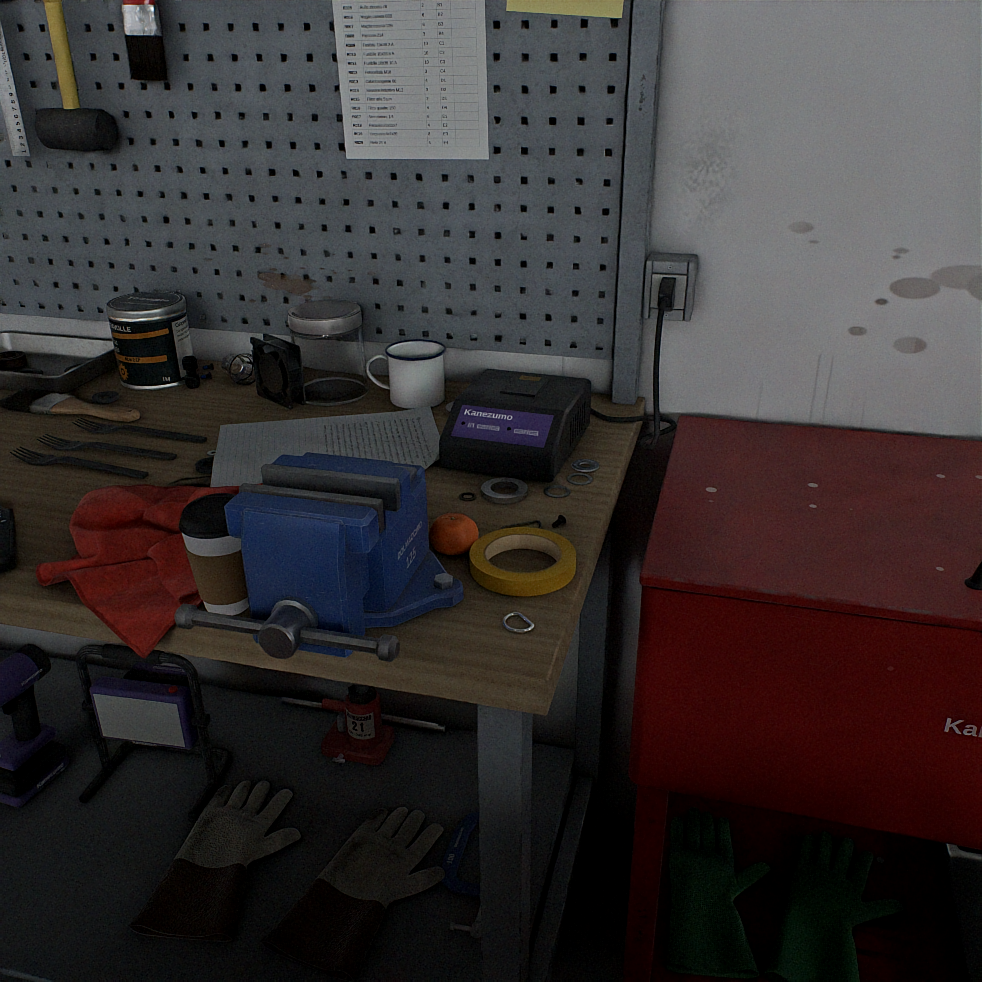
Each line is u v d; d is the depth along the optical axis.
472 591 0.938
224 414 1.368
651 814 1.138
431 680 0.846
